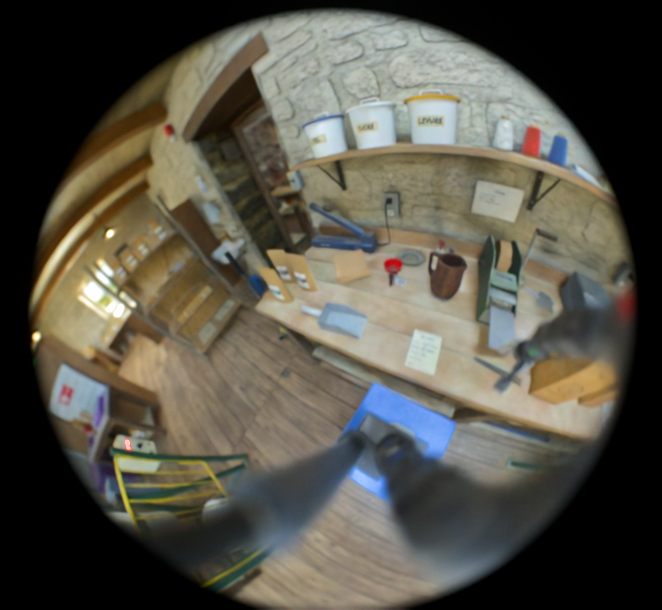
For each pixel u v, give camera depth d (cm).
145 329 224.3
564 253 37.3
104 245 194.6
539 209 35.6
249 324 212.1
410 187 65.3
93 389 82.3
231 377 169.4
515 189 37.5
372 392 57.9
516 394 34.7
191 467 109.7
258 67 32.3
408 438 30.5
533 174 28.9
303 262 71.1
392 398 54.7
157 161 125.1
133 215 235.7
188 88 39.6
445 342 53.1
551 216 33.2
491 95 17.5
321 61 28.8
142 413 145.7
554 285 47.7
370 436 35.1
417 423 47.3
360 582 34.8
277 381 154.7
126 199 167.7
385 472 15.5
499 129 21.6
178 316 154.1
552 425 23.4
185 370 194.0
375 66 26.5
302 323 74.7
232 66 30.1
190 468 109.0
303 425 124.6
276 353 174.5
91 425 66.8
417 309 64.1
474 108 25.1
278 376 157.6
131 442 42.8
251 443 121.7
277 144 486.0
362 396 128.6
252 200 168.9
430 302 64.3
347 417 121.4
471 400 39.7
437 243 78.2
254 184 162.3
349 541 61.2
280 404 139.9
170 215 111.3
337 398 132.9
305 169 83.1
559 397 23.4
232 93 51.2
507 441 72.2
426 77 23.5
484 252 59.4
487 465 68.9
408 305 66.3
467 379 43.6
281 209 233.7
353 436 35.0
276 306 85.9
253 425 131.9
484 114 24.8
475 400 39.2
